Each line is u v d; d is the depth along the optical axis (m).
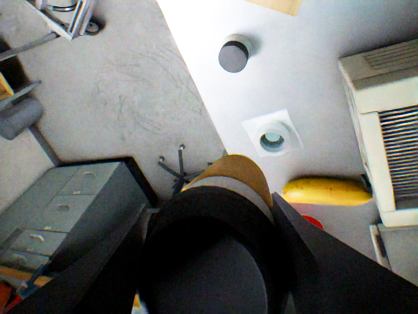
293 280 0.080
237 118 0.370
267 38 0.314
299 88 0.327
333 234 0.410
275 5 0.279
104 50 1.505
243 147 0.387
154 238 0.087
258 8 0.303
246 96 0.352
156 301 0.081
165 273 0.084
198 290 0.080
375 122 0.228
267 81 0.335
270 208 0.109
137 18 1.364
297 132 0.353
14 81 1.854
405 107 0.230
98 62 1.552
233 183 0.109
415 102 0.212
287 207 0.093
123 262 0.077
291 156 0.371
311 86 0.322
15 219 1.475
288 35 0.306
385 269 0.056
